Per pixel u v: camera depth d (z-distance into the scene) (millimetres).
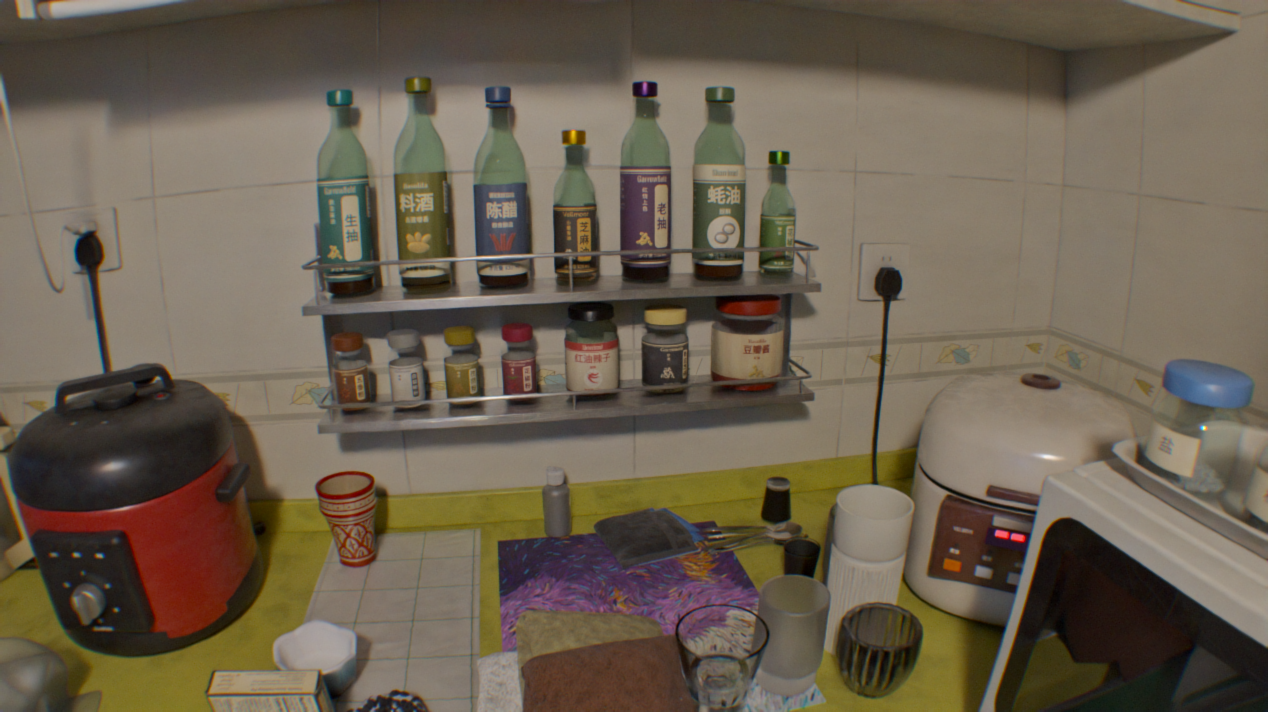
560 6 857
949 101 994
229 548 724
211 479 699
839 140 977
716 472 1063
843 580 687
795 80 942
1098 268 1008
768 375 936
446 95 860
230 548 726
